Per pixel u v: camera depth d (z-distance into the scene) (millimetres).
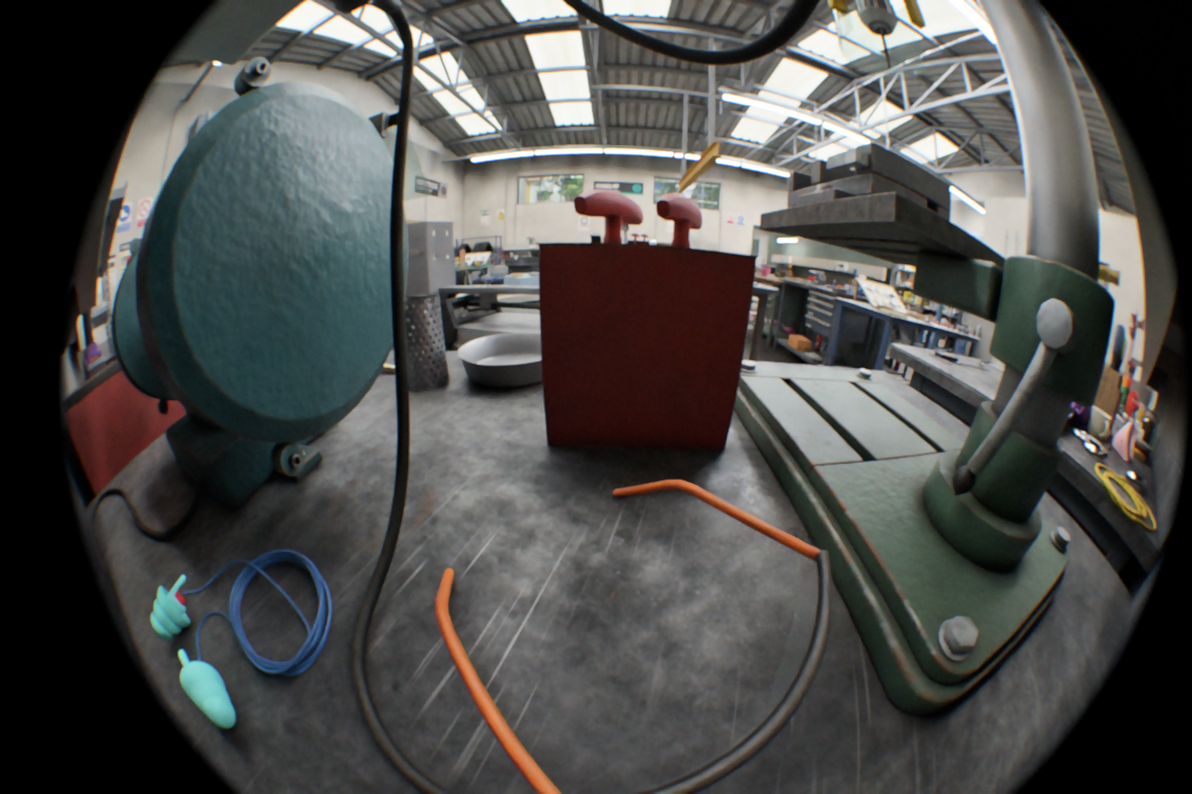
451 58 2864
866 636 101
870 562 124
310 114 77
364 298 173
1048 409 68
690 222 234
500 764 59
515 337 480
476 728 72
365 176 144
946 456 151
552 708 87
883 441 224
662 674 106
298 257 106
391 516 134
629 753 70
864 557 130
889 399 309
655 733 79
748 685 96
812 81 3167
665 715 87
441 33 2150
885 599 105
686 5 2027
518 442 273
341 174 121
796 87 3459
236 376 78
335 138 105
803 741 64
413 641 102
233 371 76
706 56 80
